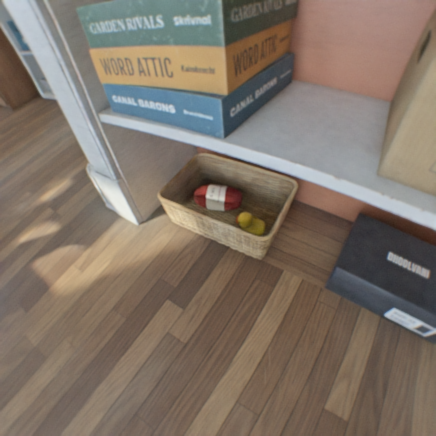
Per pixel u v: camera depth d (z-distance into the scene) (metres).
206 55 0.302
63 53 0.398
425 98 0.209
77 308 0.644
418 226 0.601
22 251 0.795
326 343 0.529
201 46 0.291
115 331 0.597
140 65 0.369
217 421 0.451
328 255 0.676
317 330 0.551
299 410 0.447
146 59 0.354
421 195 0.275
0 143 1.422
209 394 0.488
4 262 0.771
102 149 0.580
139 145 0.670
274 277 0.654
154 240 0.771
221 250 0.725
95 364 0.544
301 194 0.790
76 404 0.485
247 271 0.674
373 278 0.495
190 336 0.577
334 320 0.560
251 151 0.361
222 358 0.537
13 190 1.043
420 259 0.506
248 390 0.486
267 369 0.510
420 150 0.246
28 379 0.524
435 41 0.205
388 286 0.478
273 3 0.325
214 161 0.817
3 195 1.030
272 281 0.647
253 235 0.591
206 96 0.340
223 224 0.622
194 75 0.336
